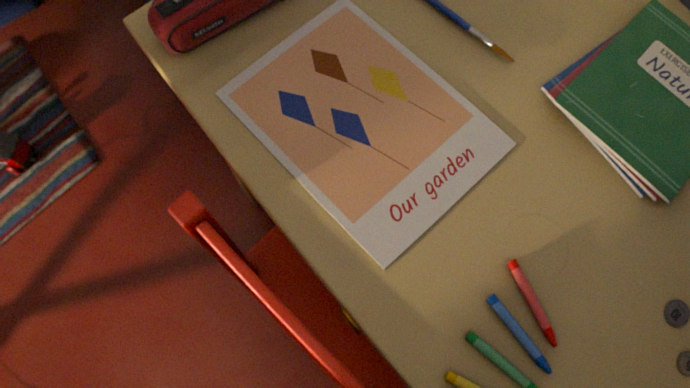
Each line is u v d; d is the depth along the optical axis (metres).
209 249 0.582
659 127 0.531
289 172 0.544
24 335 1.041
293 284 0.757
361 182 0.537
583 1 0.612
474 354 0.477
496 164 0.541
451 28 0.601
